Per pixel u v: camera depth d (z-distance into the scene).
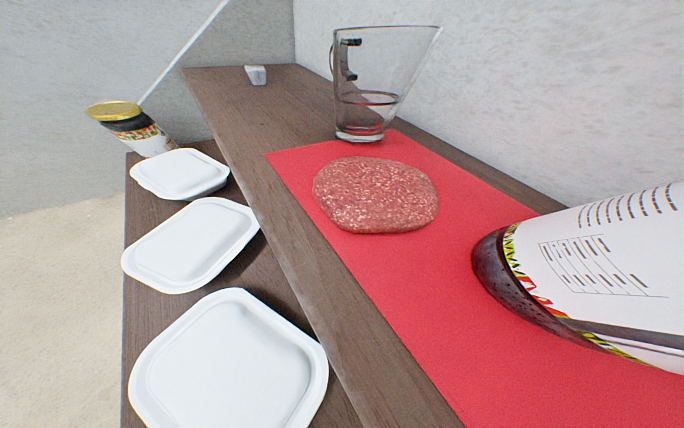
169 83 0.344
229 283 0.252
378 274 0.101
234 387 0.152
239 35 0.322
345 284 0.100
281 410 0.145
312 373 0.171
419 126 0.226
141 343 0.205
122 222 0.491
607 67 0.108
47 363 0.308
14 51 0.262
